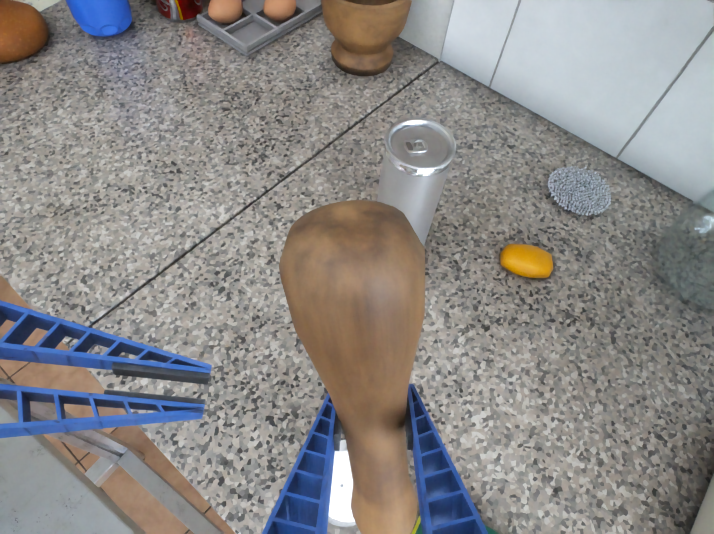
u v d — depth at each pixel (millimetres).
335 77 661
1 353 150
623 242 542
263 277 487
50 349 150
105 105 602
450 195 561
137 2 722
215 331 452
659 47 498
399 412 171
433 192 400
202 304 466
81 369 1321
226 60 664
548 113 633
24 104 593
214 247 502
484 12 601
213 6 667
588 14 523
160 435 400
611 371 458
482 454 410
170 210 523
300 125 606
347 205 139
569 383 449
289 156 577
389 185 402
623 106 562
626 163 606
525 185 578
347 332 130
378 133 608
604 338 476
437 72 681
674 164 566
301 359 444
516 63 617
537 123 638
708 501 379
